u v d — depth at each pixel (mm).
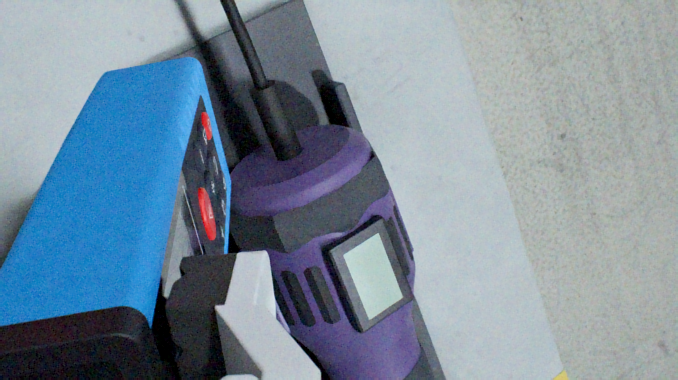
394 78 500
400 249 416
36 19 402
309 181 383
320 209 383
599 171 1832
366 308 398
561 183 1788
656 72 1856
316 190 382
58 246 133
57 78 412
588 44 1750
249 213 394
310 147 416
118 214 139
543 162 1754
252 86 451
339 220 386
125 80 199
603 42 1768
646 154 1889
